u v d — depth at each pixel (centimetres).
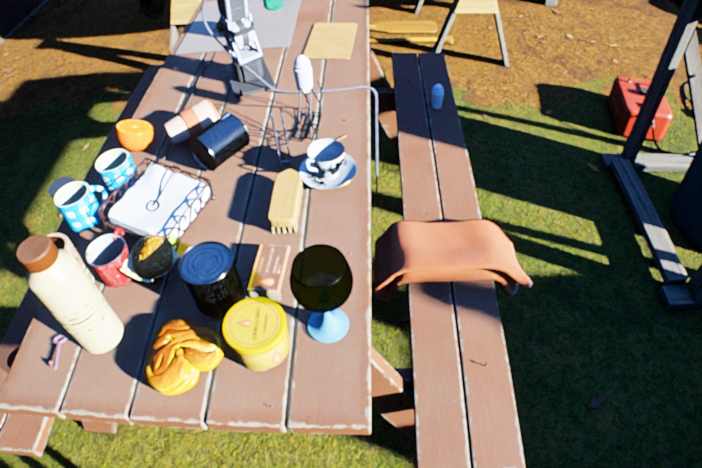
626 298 179.7
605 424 148.5
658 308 175.8
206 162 122.8
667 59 184.4
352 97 143.4
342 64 156.4
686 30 171.4
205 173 124.0
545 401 155.4
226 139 119.4
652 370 159.4
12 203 230.5
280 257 100.5
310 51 162.1
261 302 87.9
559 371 162.1
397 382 115.7
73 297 78.4
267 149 129.2
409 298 133.0
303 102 142.9
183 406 83.4
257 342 82.6
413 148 174.2
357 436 151.4
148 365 84.1
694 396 151.8
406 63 213.4
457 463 103.5
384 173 231.2
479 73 287.1
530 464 142.2
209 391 86.5
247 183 120.7
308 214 113.1
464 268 130.9
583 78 282.6
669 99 267.1
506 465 102.4
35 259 71.3
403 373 122.6
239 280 94.4
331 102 142.1
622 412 150.6
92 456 147.8
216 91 149.6
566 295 182.3
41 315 97.0
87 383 86.6
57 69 321.6
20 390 85.6
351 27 172.9
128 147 126.4
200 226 111.9
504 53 284.4
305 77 125.4
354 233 108.6
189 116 126.8
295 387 85.5
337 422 81.0
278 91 145.8
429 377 117.6
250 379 86.8
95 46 340.6
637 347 165.7
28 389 85.7
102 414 82.5
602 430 147.2
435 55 217.4
